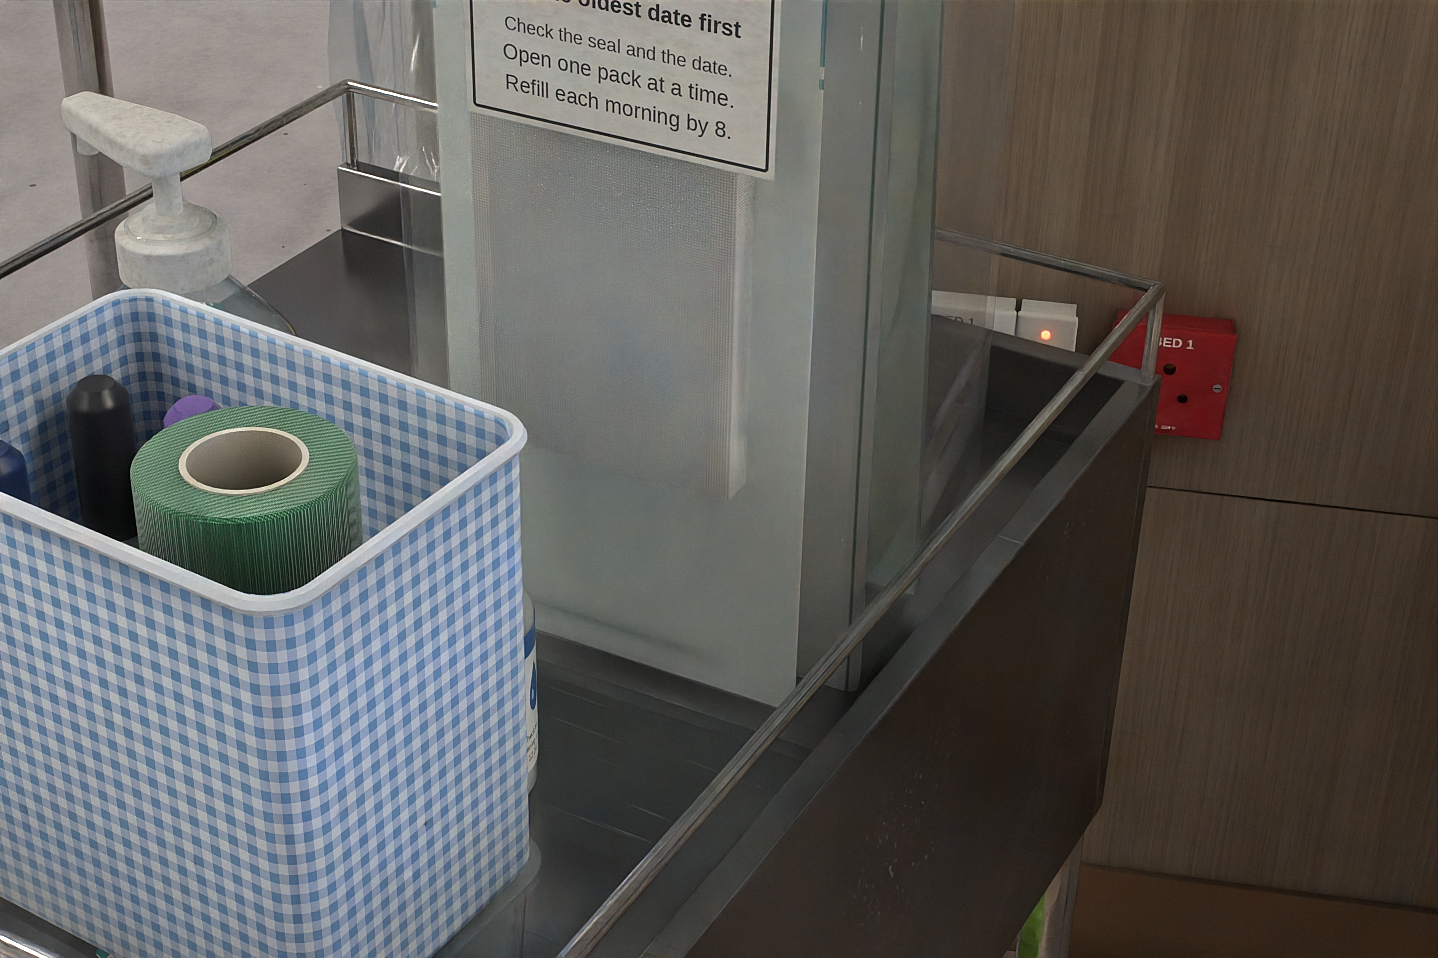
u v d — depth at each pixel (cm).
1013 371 97.2
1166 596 173.6
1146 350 94.1
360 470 63.4
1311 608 171.9
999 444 96.3
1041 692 91.9
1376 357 160.6
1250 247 158.0
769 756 78.5
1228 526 169.6
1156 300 91.8
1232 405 164.4
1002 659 85.8
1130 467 94.5
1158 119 154.5
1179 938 189.7
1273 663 175.0
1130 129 155.2
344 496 55.5
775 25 65.3
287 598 52.6
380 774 58.0
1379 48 149.4
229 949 59.5
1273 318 160.4
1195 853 185.6
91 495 63.6
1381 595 170.3
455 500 57.1
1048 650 91.1
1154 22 151.1
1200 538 170.5
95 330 64.4
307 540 54.9
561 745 78.8
